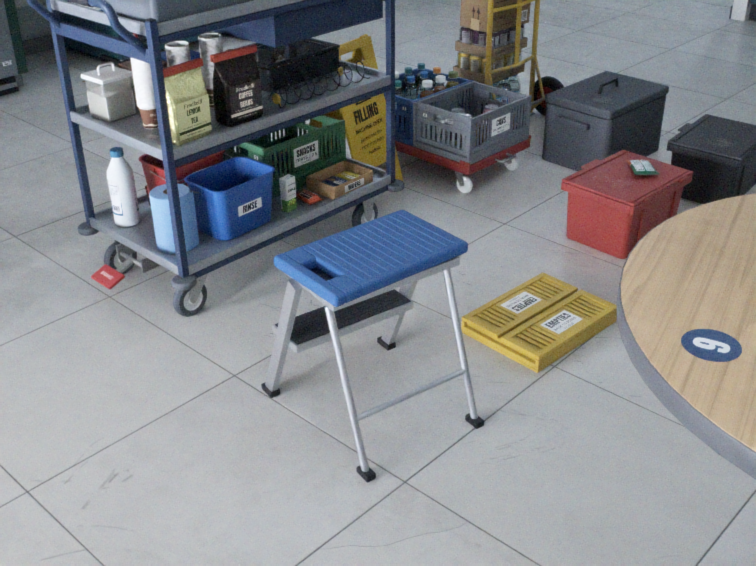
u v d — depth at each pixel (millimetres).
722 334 884
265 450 2328
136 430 2404
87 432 2395
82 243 3341
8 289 3054
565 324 2726
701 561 1983
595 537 2052
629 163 3293
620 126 3731
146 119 2724
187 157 2580
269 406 2487
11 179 3869
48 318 2891
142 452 2325
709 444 777
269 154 3097
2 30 4626
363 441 2355
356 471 2249
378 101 3616
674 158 3563
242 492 2195
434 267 2224
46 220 3514
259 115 2804
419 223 2351
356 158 3525
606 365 2635
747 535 2047
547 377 2589
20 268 3181
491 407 2472
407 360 2669
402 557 2009
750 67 5165
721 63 5232
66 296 3010
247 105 2752
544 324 2727
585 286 3029
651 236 1068
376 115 3611
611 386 2547
